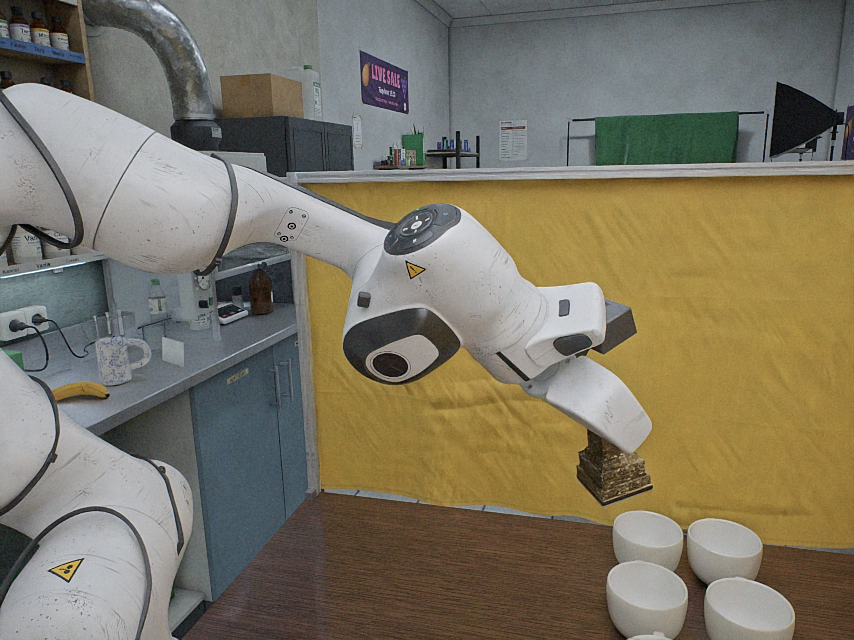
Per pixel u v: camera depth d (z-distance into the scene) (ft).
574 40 20.848
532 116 21.754
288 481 8.144
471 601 3.219
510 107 21.891
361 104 14.791
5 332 6.175
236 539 7.036
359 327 1.830
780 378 3.449
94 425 4.865
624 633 2.864
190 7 8.799
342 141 10.334
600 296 1.876
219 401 6.610
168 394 5.673
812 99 13.808
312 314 4.106
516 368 1.880
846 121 18.053
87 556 1.523
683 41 19.971
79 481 1.740
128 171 1.546
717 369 3.551
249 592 3.324
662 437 3.700
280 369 7.816
